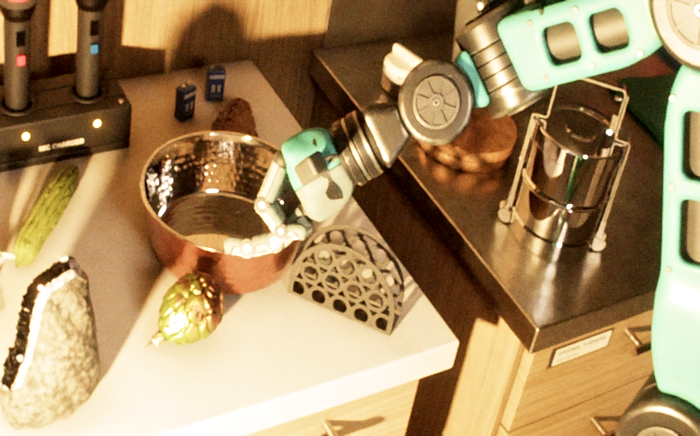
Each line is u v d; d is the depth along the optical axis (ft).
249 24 5.527
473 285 4.972
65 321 3.488
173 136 5.021
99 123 4.733
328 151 3.400
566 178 4.626
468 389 5.131
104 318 4.087
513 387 4.880
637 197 5.362
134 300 4.190
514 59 3.277
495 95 3.347
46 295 3.435
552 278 4.766
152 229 4.294
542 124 4.668
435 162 5.255
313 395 4.054
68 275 3.476
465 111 3.329
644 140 5.780
